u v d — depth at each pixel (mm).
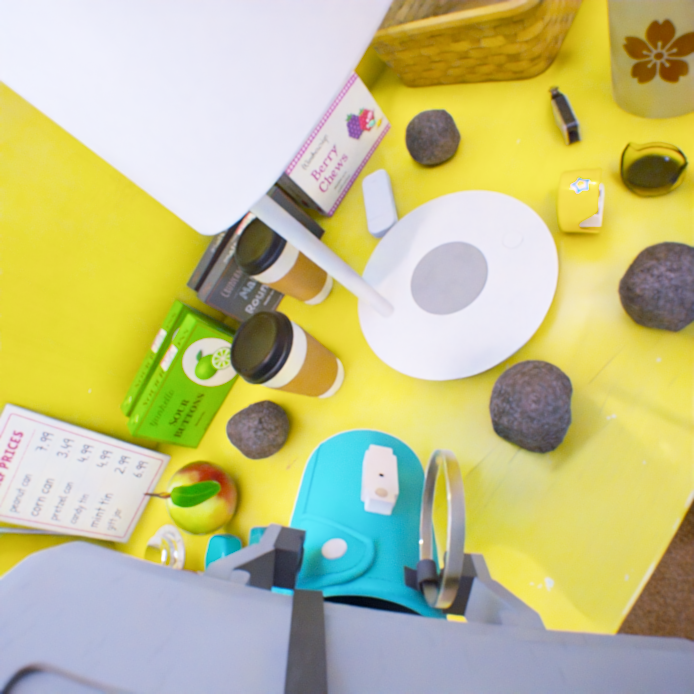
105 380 459
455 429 316
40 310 380
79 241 383
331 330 428
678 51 241
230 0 89
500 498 278
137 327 464
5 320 359
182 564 434
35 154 325
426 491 163
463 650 85
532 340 304
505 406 249
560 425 234
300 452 396
